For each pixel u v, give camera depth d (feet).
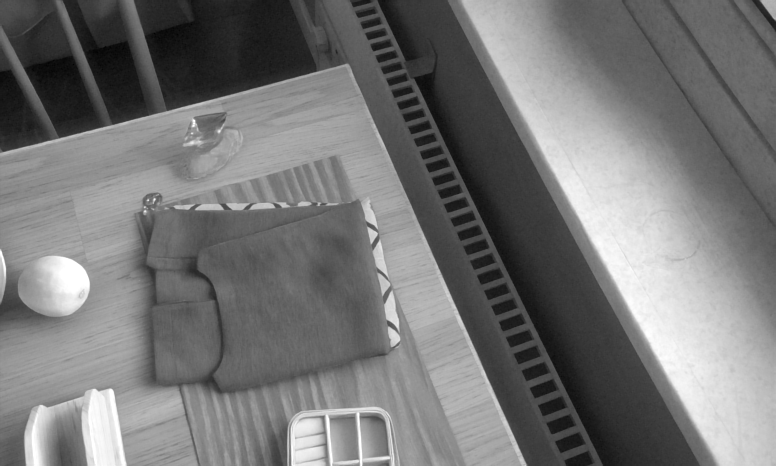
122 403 2.456
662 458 2.617
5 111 5.780
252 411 2.457
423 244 2.759
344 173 2.870
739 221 2.485
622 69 2.741
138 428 2.423
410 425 2.461
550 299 3.098
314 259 2.628
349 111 3.003
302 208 2.698
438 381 2.535
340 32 3.883
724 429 2.183
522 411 2.989
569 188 2.510
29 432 2.147
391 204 2.826
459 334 2.612
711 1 2.481
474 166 3.472
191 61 6.078
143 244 2.700
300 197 2.815
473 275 3.162
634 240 2.437
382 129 3.641
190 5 6.111
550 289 3.068
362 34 3.704
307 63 6.128
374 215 2.749
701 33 2.563
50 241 2.694
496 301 3.115
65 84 5.917
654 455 2.665
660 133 2.625
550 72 2.721
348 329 2.515
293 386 2.499
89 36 5.725
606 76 2.724
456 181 3.361
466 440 2.454
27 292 2.435
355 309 2.538
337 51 3.944
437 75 3.586
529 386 2.964
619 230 2.450
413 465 2.406
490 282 3.152
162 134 2.913
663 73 2.740
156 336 2.525
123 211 2.759
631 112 2.659
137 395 2.469
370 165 2.897
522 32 2.797
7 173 2.805
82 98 5.869
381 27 3.729
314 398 2.484
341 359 2.475
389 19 4.043
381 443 2.422
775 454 2.161
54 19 5.502
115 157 2.857
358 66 3.766
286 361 2.470
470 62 3.161
